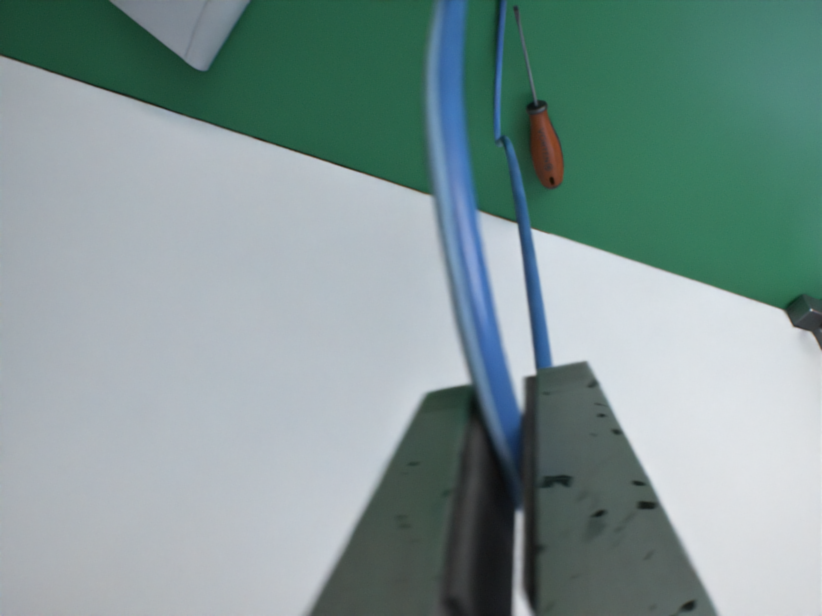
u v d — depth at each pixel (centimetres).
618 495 5.1
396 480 6.2
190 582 25.5
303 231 42.3
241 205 41.5
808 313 60.0
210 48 39.8
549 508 5.2
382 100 44.5
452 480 6.0
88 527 25.3
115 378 30.0
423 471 6.2
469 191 6.2
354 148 47.8
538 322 15.5
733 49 41.5
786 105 44.8
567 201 51.9
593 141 47.2
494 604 5.8
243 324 35.1
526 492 5.6
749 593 36.8
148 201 38.5
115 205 37.2
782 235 55.0
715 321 56.3
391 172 49.6
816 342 61.5
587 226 54.2
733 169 49.3
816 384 56.1
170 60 42.2
